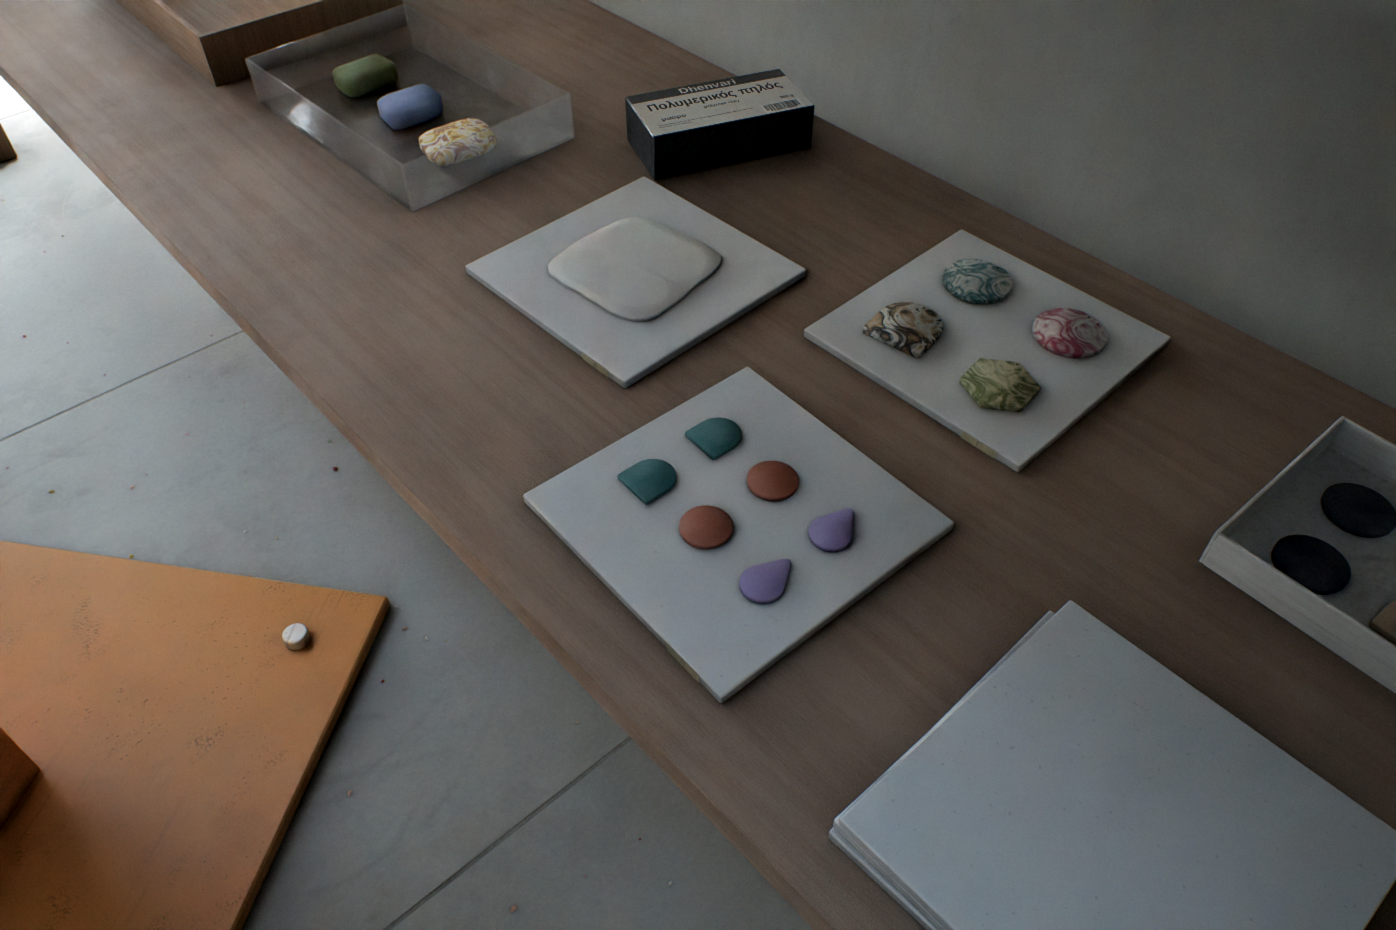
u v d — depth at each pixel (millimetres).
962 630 470
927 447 549
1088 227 762
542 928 642
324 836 681
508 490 527
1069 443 552
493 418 563
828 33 857
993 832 387
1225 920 365
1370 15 565
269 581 808
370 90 802
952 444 551
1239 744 412
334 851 674
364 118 786
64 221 1167
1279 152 635
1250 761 407
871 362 587
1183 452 547
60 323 1043
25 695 738
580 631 469
